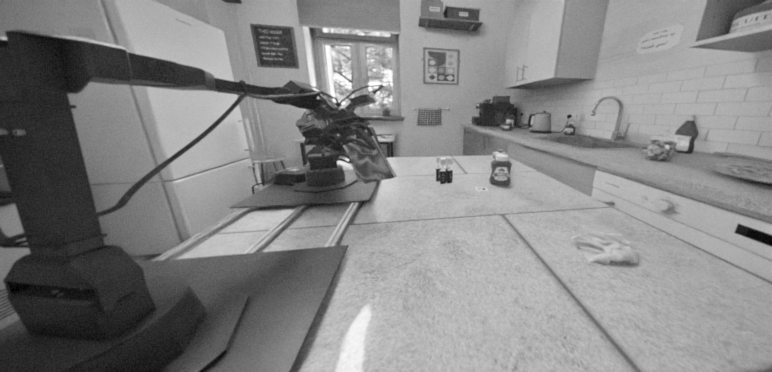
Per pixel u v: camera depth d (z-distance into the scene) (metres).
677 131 0.990
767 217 0.463
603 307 0.337
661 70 1.159
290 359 0.244
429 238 0.513
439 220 0.597
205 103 1.356
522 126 2.214
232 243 0.484
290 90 0.434
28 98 0.174
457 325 0.306
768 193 0.490
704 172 0.659
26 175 0.184
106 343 0.201
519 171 1.094
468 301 0.345
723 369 0.257
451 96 2.799
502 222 0.591
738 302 0.349
